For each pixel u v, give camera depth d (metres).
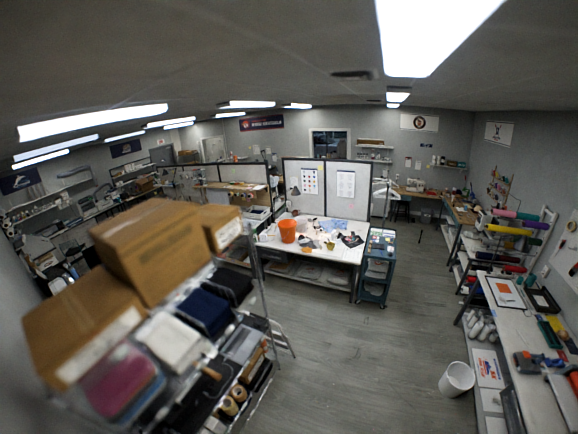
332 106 4.877
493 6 0.272
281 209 4.206
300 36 0.609
